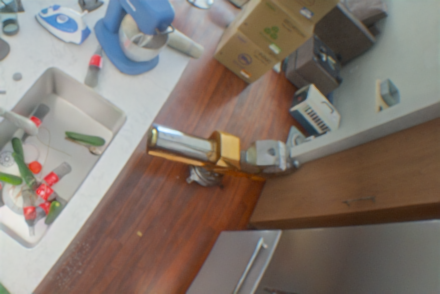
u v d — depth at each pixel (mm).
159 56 1177
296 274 915
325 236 864
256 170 1688
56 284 1818
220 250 1657
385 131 832
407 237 470
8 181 1238
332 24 1827
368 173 879
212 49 2237
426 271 363
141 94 1133
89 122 1365
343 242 747
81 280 1821
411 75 1087
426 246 392
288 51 1584
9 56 1179
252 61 1930
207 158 1645
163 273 1818
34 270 981
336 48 1973
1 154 1323
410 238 457
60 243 1003
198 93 2130
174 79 1150
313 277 811
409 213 602
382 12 1370
